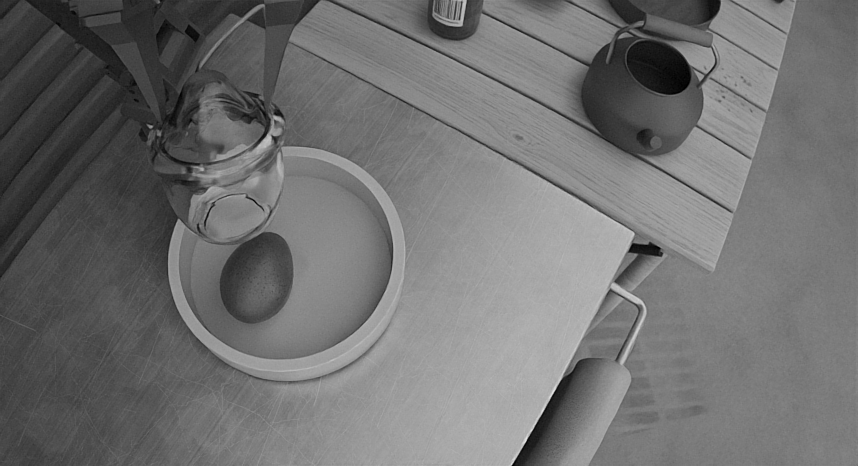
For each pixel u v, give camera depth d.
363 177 0.566
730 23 0.881
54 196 0.900
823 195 1.602
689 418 1.338
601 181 0.751
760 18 0.900
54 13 0.447
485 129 0.769
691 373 1.381
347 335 0.545
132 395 0.521
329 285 0.561
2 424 0.495
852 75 1.807
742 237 1.529
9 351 0.524
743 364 1.395
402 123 0.647
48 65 0.750
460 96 0.786
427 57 0.807
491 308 0.576
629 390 1.359
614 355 1.389
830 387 1.380
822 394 1.372
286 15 0.344
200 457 0.505
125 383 0.524
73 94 0.827
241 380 0.535
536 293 0.584
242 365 0.494
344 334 0.545
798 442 1.322
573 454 0.543
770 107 1.708
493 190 0.623
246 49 0.675
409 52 0.809
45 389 0.514
